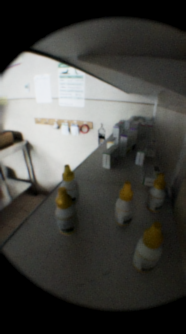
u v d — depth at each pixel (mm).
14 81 1317
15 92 1376
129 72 188
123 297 114
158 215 222
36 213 202
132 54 174
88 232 183
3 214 1552
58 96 1326
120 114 1303
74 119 1408
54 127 1420
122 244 171
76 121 1398
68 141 1538
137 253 129
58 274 128
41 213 203
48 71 1224
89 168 352
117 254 157
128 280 130
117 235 182
